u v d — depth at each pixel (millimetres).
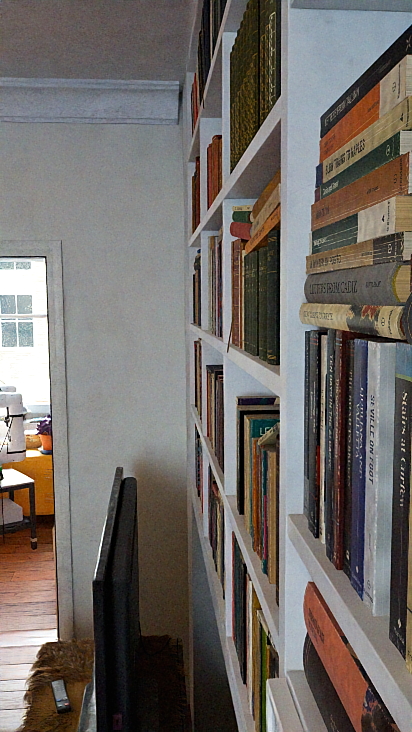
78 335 2764
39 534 5151
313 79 667
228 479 1335
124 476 2847
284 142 685
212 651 2632
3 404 4747
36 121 2644
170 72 2465
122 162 2703
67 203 2701
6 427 5674
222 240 1421
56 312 2730
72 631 2885
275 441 935
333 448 569
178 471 2866
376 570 478
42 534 5150
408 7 656
